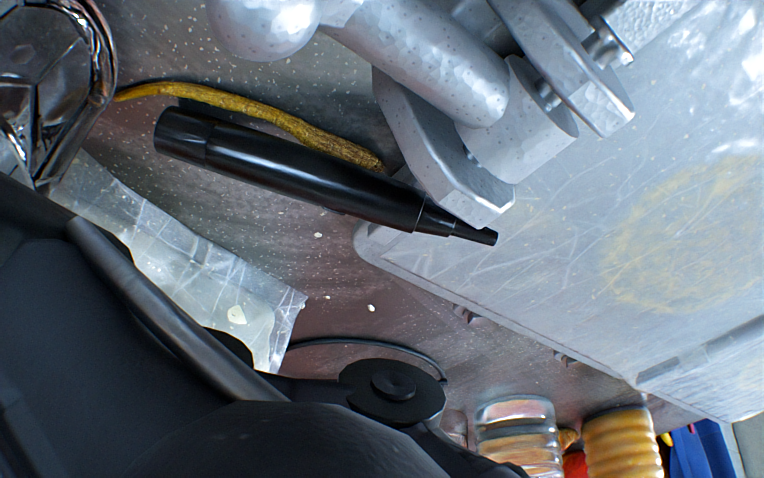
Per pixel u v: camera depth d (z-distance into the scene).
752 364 0.343
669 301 0.261
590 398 0.438
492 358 0.363
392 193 0.180
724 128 0.163
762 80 0.144
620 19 0.134
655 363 0.328
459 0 0.088
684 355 0.320
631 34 0.138
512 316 0.272
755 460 1.434
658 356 0.319
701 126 0.163
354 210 0.182
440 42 0.079
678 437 1.001
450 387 0.408
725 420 0.469
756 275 0.240
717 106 0.156
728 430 1.516
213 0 0.053
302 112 0.192
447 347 0.348
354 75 0.178
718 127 0.163
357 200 0.179
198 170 0.216
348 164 0.182
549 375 0.391
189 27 0.160
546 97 0.090
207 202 0.233
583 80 0.075
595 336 0.292
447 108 0.089
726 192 0.190
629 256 0.227
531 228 0.212
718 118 0.160
